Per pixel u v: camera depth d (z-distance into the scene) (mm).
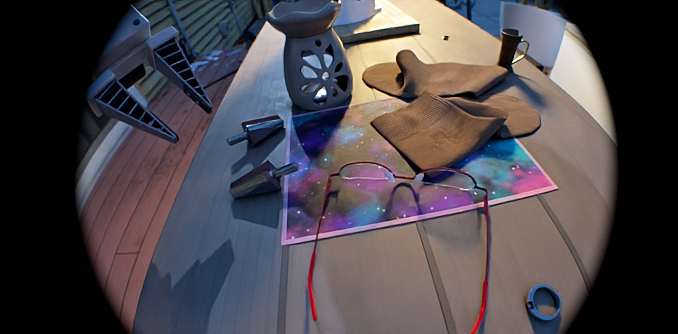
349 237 189
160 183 1091
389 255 175
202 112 1493
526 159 215
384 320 147
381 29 450
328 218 202
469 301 146
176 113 1550
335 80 356
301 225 201
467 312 142
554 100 270
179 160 1190
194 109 1541
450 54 379
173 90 1840
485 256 164
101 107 165
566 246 156
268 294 167
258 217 213
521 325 130
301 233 196
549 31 1152
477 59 358
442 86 307
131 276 772
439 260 167
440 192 204
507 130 241
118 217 979
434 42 419
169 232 213
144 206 1003
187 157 1195
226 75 1814
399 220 192
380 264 171
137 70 203
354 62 398
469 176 185
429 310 147
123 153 1333
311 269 173
